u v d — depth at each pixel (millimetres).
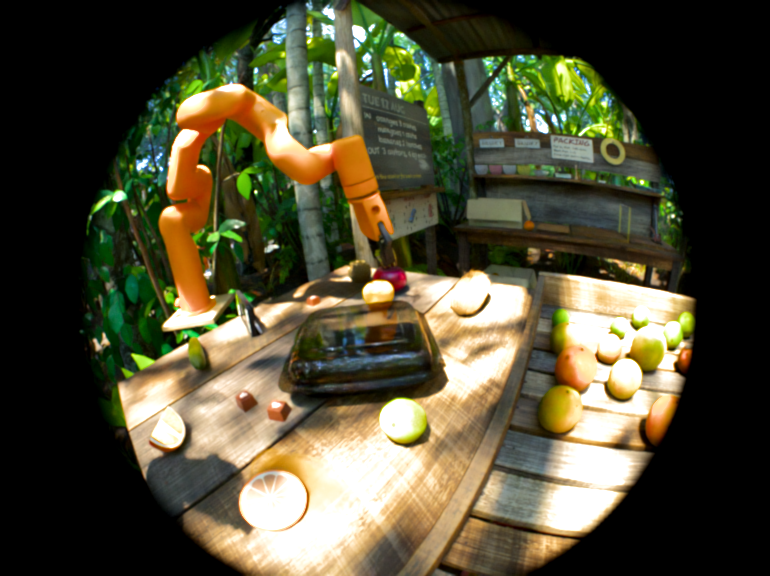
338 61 773
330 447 293
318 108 2462
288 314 653
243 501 204
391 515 205
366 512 210
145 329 980
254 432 311
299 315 642
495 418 250
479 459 207
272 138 489
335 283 829
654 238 1135
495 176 1801
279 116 500
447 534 145
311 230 1434
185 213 592
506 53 1433
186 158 514
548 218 1838
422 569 119
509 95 2413
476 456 211
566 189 1665
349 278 860
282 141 482
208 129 501
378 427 319
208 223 1722
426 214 1519
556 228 1485
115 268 1029
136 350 835
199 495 204
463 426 304
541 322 551
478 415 317
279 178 1931
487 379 378
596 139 1322
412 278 808
